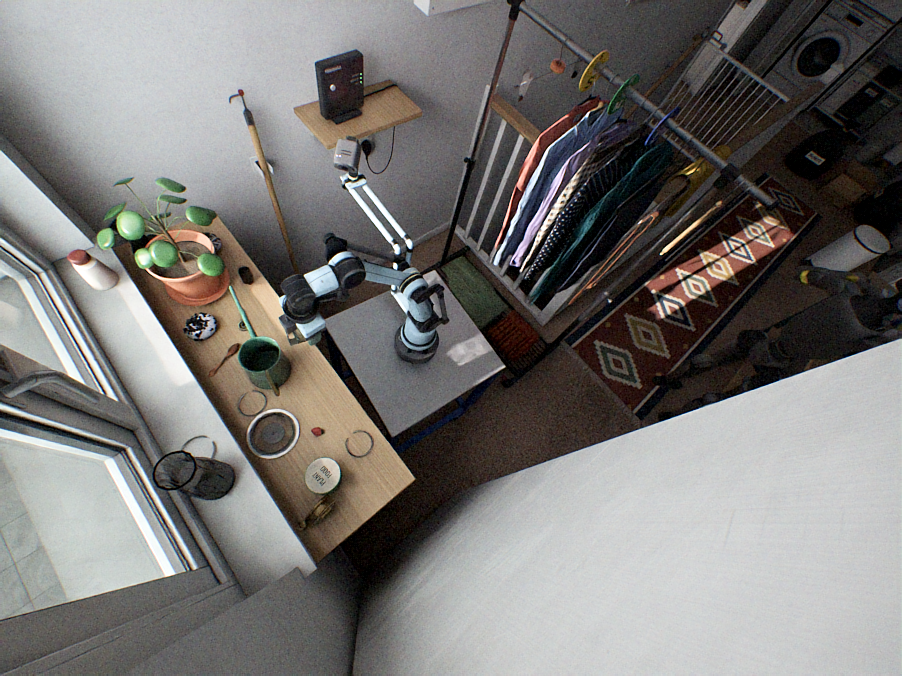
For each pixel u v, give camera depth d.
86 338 0.898
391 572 1.238
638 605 0.270
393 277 0.903
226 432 0.897
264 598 0.529
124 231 0.833
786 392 0.371
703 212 3.344
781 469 0.282
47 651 0.346
